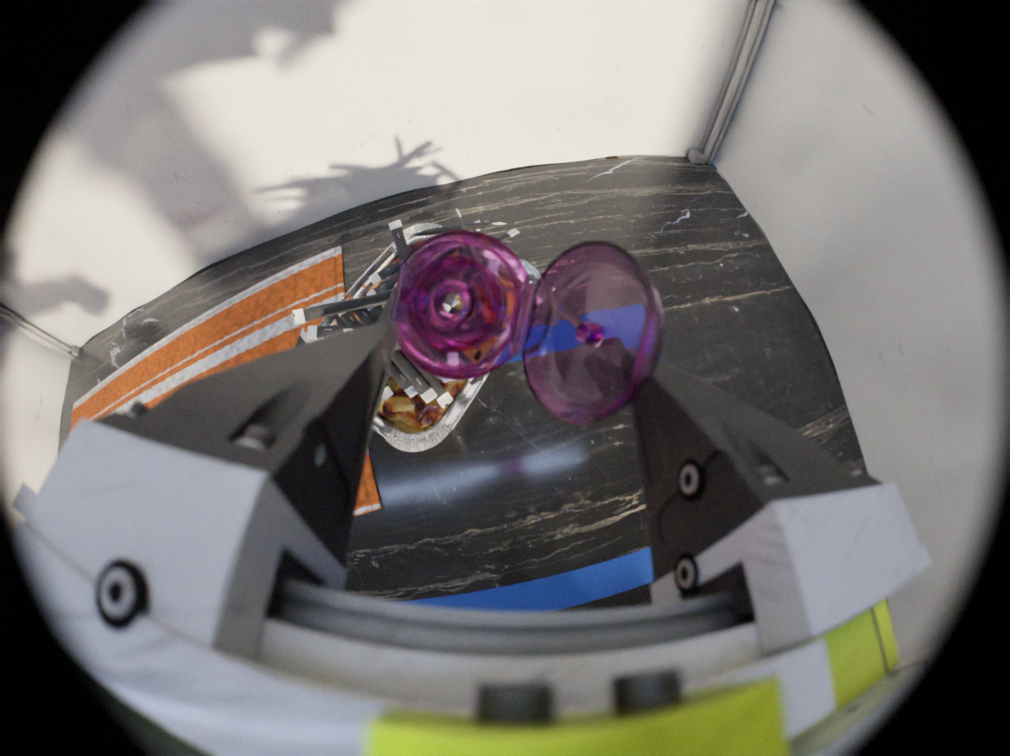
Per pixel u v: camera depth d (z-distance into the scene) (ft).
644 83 1.113
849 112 0.610
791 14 0.568
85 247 0.892
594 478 1.019
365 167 1.285
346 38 0.751
